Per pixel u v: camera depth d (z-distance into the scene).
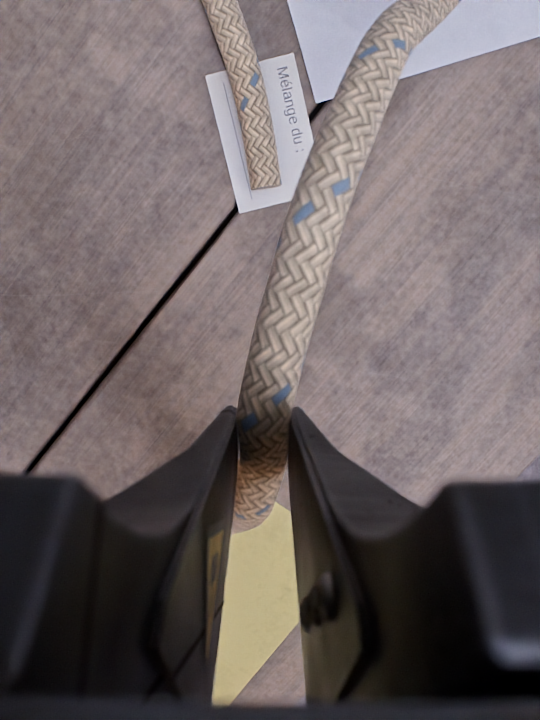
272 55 0.224
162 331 0.245
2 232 0.236
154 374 0.249
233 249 0.238
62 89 0.226
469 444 0.256
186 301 0.243
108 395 0.250
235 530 0.194
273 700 0.281
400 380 0.250
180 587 0.067
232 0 0.211
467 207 0.236
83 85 0.226
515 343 0.247
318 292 0.124
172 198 0.234
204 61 0.224
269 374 0.124
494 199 0.235
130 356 0.247
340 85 0.133
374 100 0.128
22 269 0.239
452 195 0.235
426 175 0.233
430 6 0.151
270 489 0.150
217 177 0.233
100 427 0.253
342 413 0.253
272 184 0.222
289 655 0.276
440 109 0.228
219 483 0.104
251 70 0.214
